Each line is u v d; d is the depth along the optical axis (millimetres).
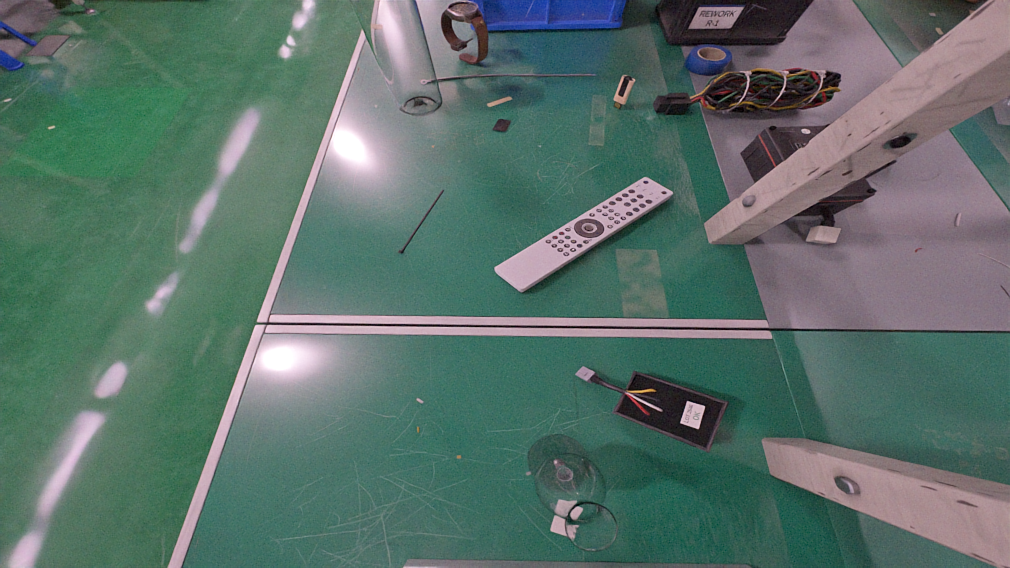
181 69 1702
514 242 352
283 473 263
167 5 1952
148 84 1653
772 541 244
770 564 238
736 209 308
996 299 324
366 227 360
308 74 1683
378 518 250
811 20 524
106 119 1548
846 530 247
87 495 920
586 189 381
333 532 246
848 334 310
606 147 409
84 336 1111
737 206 307
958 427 276
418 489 258
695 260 342
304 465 265
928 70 165
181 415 1007
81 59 1739
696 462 265
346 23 1870
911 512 169
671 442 271
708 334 309
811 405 284
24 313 1146
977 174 391
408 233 357
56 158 1446
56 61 1732
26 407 1017
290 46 1782
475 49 493
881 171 393
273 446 271
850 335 309
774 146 353
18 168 1423
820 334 310
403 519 250
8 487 929
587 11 487
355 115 434
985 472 263
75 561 859
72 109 1577
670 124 426
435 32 511
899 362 299
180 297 1170
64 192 1368
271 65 1714
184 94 1621
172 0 1974
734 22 463
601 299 324
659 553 241
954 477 170
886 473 181
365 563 239
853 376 294
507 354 302
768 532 246
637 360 299
